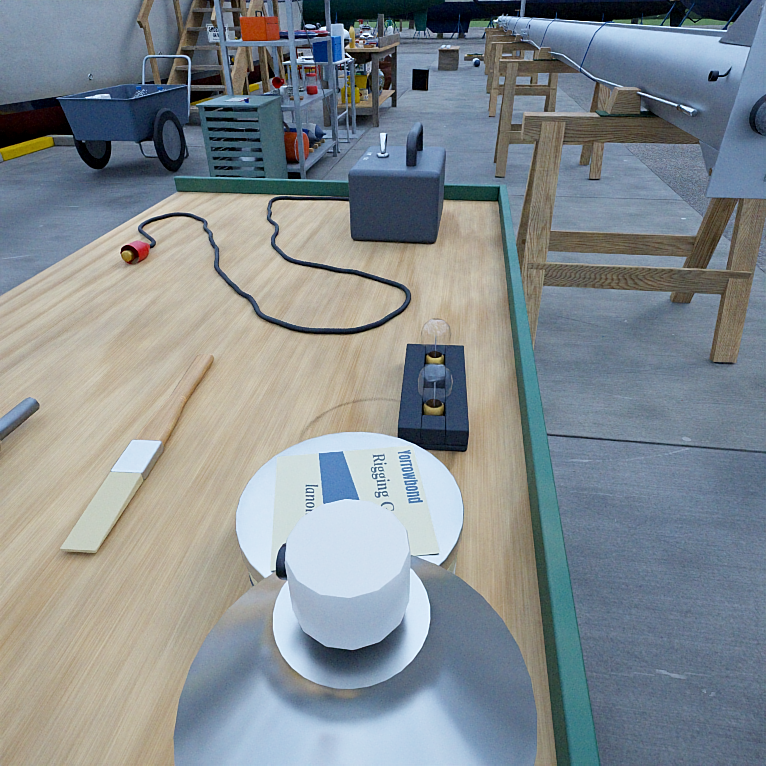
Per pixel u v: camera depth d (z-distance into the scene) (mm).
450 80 11105
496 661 102
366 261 702
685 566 1318
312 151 4668
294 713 84
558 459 1638
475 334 539
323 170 4727
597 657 1134
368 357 505
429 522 279
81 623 285
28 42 5106
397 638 87
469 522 340
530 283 2083
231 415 433
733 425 1766
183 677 262
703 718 1034
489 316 571
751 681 1090
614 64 2233
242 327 556
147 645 275
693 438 1714
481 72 12576
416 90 9682
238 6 8205
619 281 2046
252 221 843
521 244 2392
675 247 2318
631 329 2307
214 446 402
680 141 1903
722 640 1162
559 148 1938
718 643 1157
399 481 303
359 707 83
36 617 288
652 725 1025
